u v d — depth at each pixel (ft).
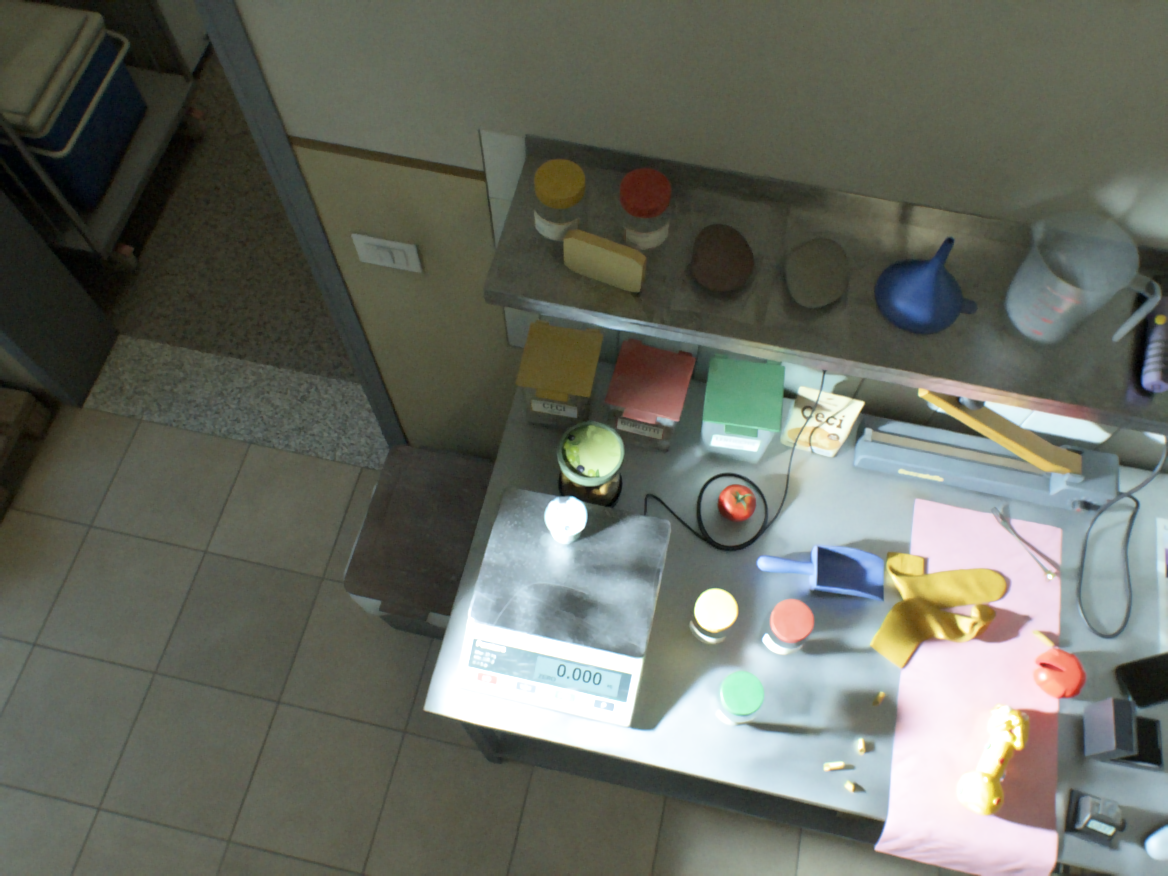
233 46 4.324
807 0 3.490
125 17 10.110
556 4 3.751
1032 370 4.080
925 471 5.570
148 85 10.041
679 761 5.018
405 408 7.520
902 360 4.093
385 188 5.048
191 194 10.233
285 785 7.724
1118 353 4.120
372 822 7.615
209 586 8.416
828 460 5.761
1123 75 3.479
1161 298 4.096
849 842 7.593
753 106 3.993
